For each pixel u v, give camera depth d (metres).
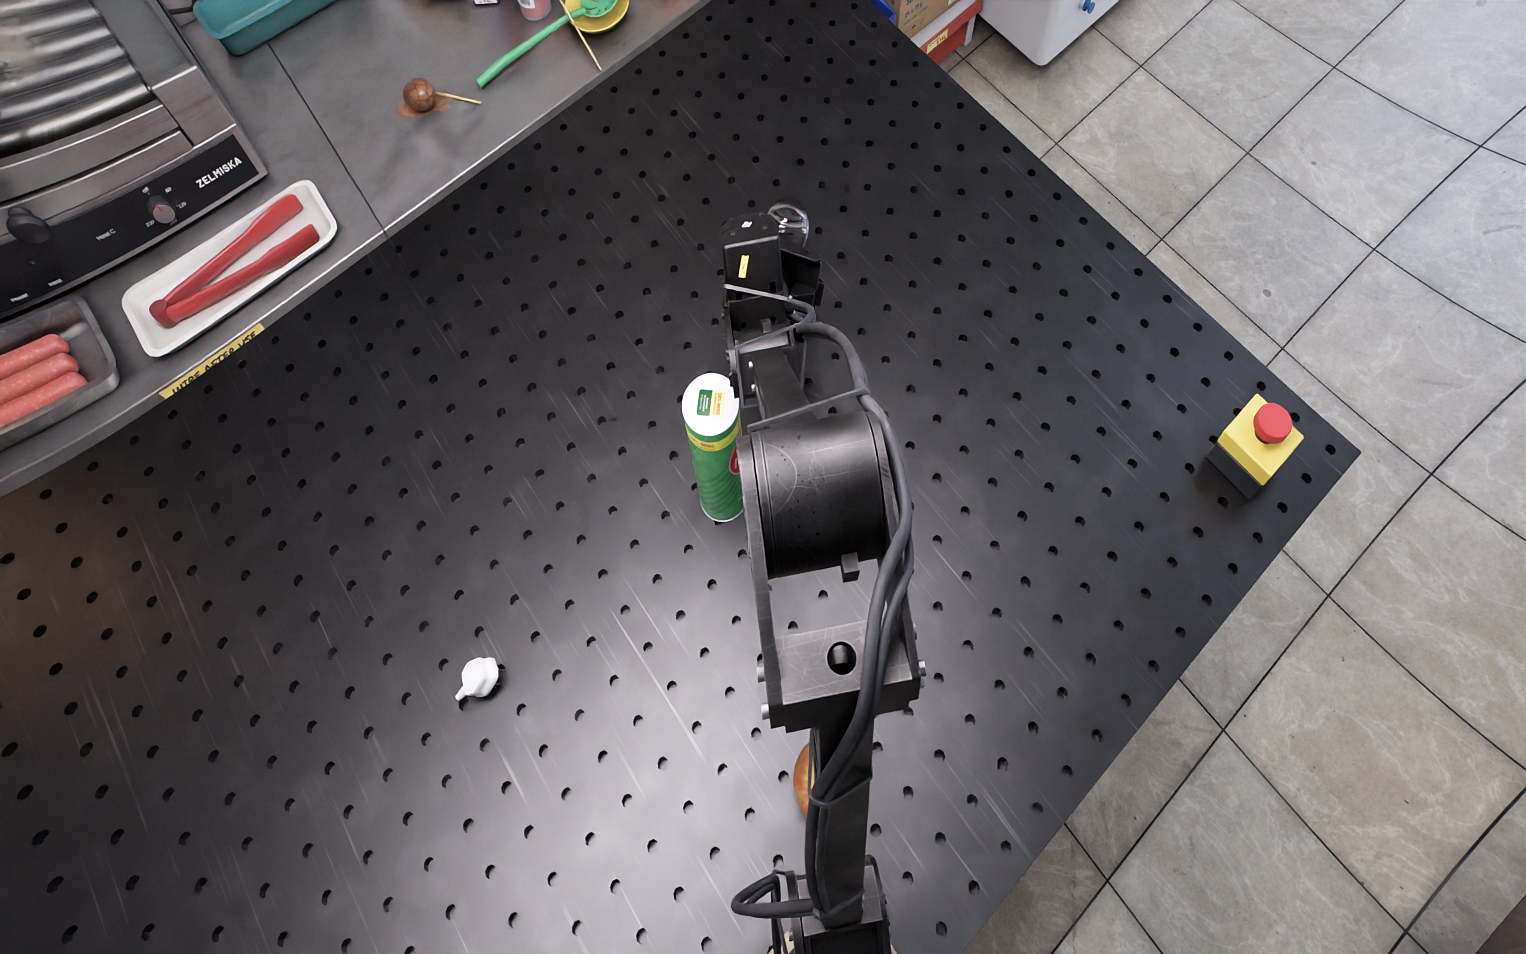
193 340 1.260
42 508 1.108
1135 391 1.103
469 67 1.457
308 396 1.167
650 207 1.260
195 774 0.969
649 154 1.300
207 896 0.919
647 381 1.143
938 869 0.894
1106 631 0.984
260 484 1.108
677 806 0.930
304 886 0.917
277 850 0.933
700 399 0.918
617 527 1.061
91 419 1.214
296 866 0.925
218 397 1.163
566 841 0.922
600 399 1.135
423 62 1.467
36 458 1.192
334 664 1.010
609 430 1.116
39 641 1.039
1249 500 1.038
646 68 1.371
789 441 0.450
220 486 1.109
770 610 0.429
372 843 0.930
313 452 1.123
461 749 0.965
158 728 0.991
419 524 1.079
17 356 1.222
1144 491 1.049
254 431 1.139
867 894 0.690
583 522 1.066
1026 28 2.501
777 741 0.951
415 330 1.191
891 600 0.426
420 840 0.929
